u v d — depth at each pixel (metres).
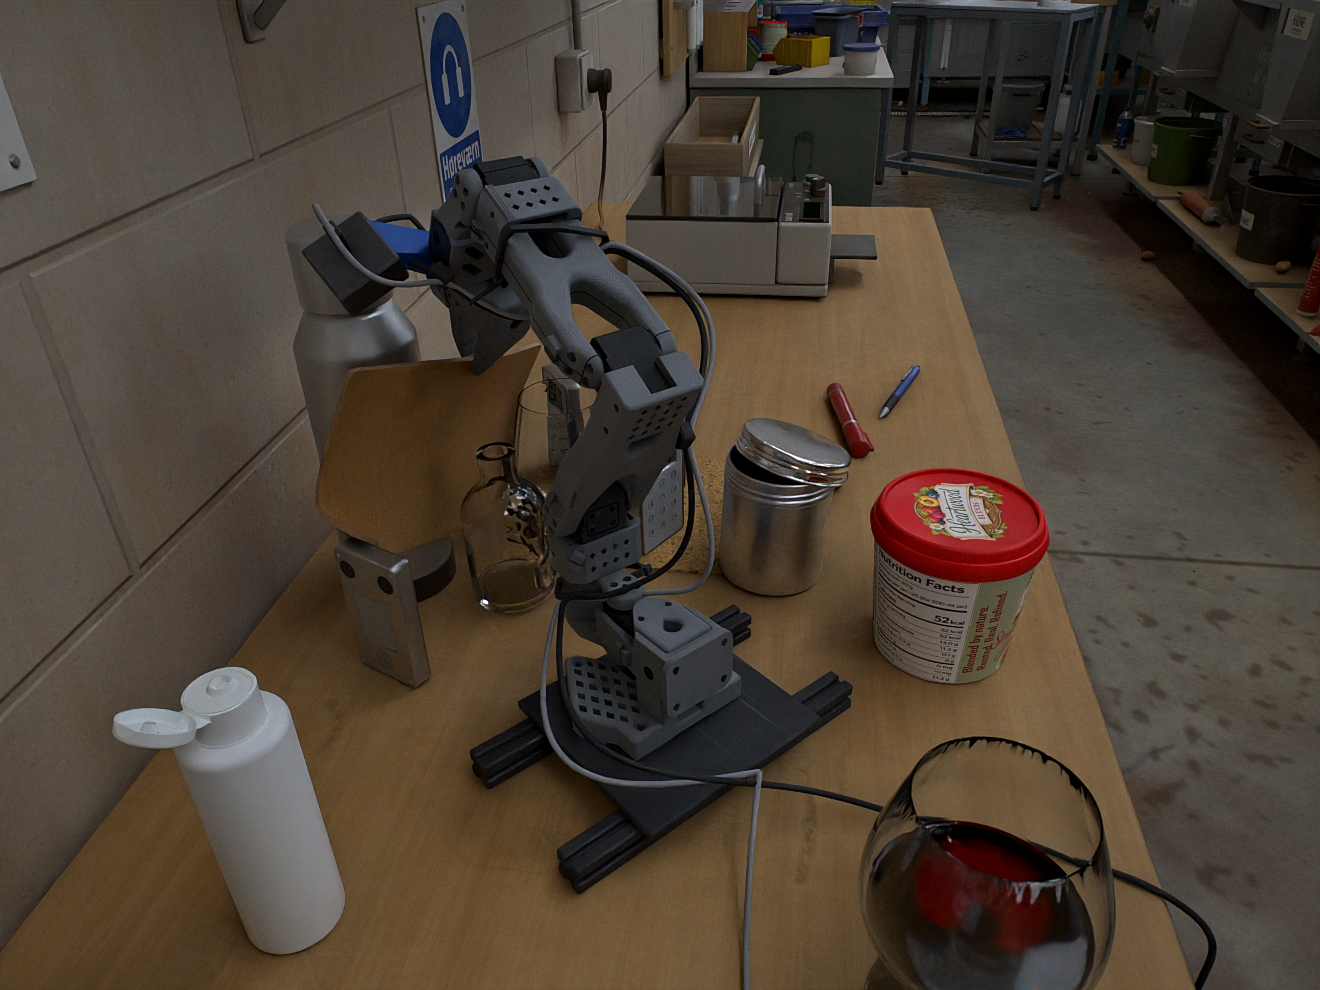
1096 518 2.445
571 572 0.587
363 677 0.672
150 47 0.593
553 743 0.536
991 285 3.939
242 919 0.486
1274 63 3.138
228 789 0.427
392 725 0.631
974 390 1.041
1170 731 1.817
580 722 0.543
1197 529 2.392
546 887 0.524
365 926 0.506
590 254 0.524
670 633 0.552
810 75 2.987
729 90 3.018
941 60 7.137
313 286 0.618
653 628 0.556
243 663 0.687
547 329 0.495
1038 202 4.840
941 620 0.620
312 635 0.712
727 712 0.597
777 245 1.255
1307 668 1.955
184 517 0.654
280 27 0.735
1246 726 1.823
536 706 0.606
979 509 0.633
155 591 0.628
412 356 0.663
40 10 0.508
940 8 4.773
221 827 0.440
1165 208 3.941
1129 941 0.488
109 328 0.572
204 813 0.439
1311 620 2.083
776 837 0.548
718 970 0.480
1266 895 1.515
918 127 6.729
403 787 0.586
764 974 0.478
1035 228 4.605
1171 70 4.048
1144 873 0.522
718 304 1.285
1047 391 3.081
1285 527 2.390
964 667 0.641
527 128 1.383
